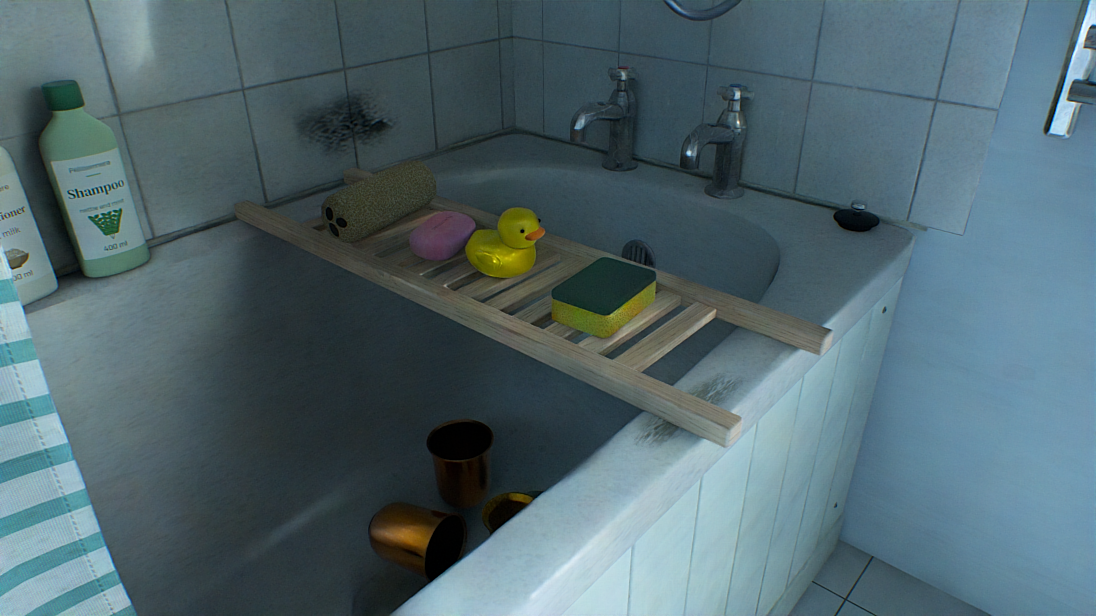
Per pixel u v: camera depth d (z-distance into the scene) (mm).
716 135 942
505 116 1298
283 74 963
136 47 820
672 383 1112
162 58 845
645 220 1078
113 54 805
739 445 677
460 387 1243
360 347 1101
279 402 1024
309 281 1007
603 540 494
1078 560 963
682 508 619
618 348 1167
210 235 922
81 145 757
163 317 871
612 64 1137
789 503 887
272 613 944
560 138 1257
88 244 798
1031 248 861
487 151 1209
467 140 1245
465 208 938
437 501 1119
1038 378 911
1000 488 997
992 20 793
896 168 920
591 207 1134
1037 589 1016
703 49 1029
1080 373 877
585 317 679
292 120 994
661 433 579
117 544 898
